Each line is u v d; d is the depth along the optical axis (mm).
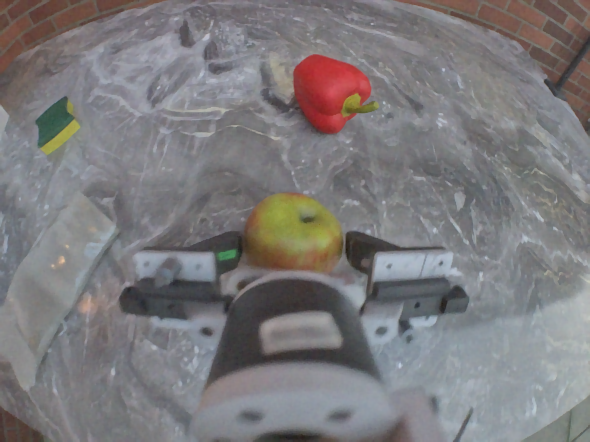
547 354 190
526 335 202
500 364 191
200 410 51
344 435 53
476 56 431
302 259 171
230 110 311
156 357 191
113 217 244
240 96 322
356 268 179
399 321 130
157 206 252
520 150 314
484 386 183
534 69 467
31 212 242
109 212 247
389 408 53
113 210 248
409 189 270
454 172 284
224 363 62
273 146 287
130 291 120
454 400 180
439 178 279
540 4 497
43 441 532
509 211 265
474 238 249
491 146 310
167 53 377
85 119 309
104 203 251
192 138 290
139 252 122
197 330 102
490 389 181
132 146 285
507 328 207
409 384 189
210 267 123
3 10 364
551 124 360
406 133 306
